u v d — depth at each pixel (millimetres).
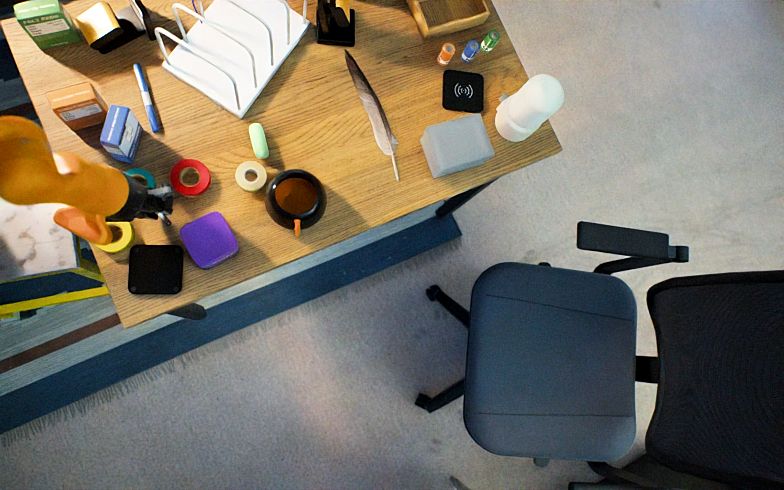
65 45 1027
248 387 1697
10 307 1423
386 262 1841
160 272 985
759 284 1107
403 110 1136
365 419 1748
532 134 1185
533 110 1033
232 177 1046
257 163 1040
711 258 2093
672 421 1274
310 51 1119
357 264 1821
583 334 1444
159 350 1661
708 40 2265
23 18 925
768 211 2180
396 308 1827
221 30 930
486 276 1433
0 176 621
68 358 1610
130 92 1036
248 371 1704
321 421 1721
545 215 1989
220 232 965
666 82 2189
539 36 2110
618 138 2103
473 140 1080
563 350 1421
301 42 1118
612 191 2059
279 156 1070
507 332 1397
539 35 2111
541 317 1418
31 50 1014
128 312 971
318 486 1688
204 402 1666
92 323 1638
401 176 1111
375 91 1131
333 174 1085
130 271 976
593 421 1396
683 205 2109
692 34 2254
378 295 1822
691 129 2175
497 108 1159
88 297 1463
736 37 2296
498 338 1396
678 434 1236
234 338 1713
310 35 1124
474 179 1141
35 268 1034
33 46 1016
